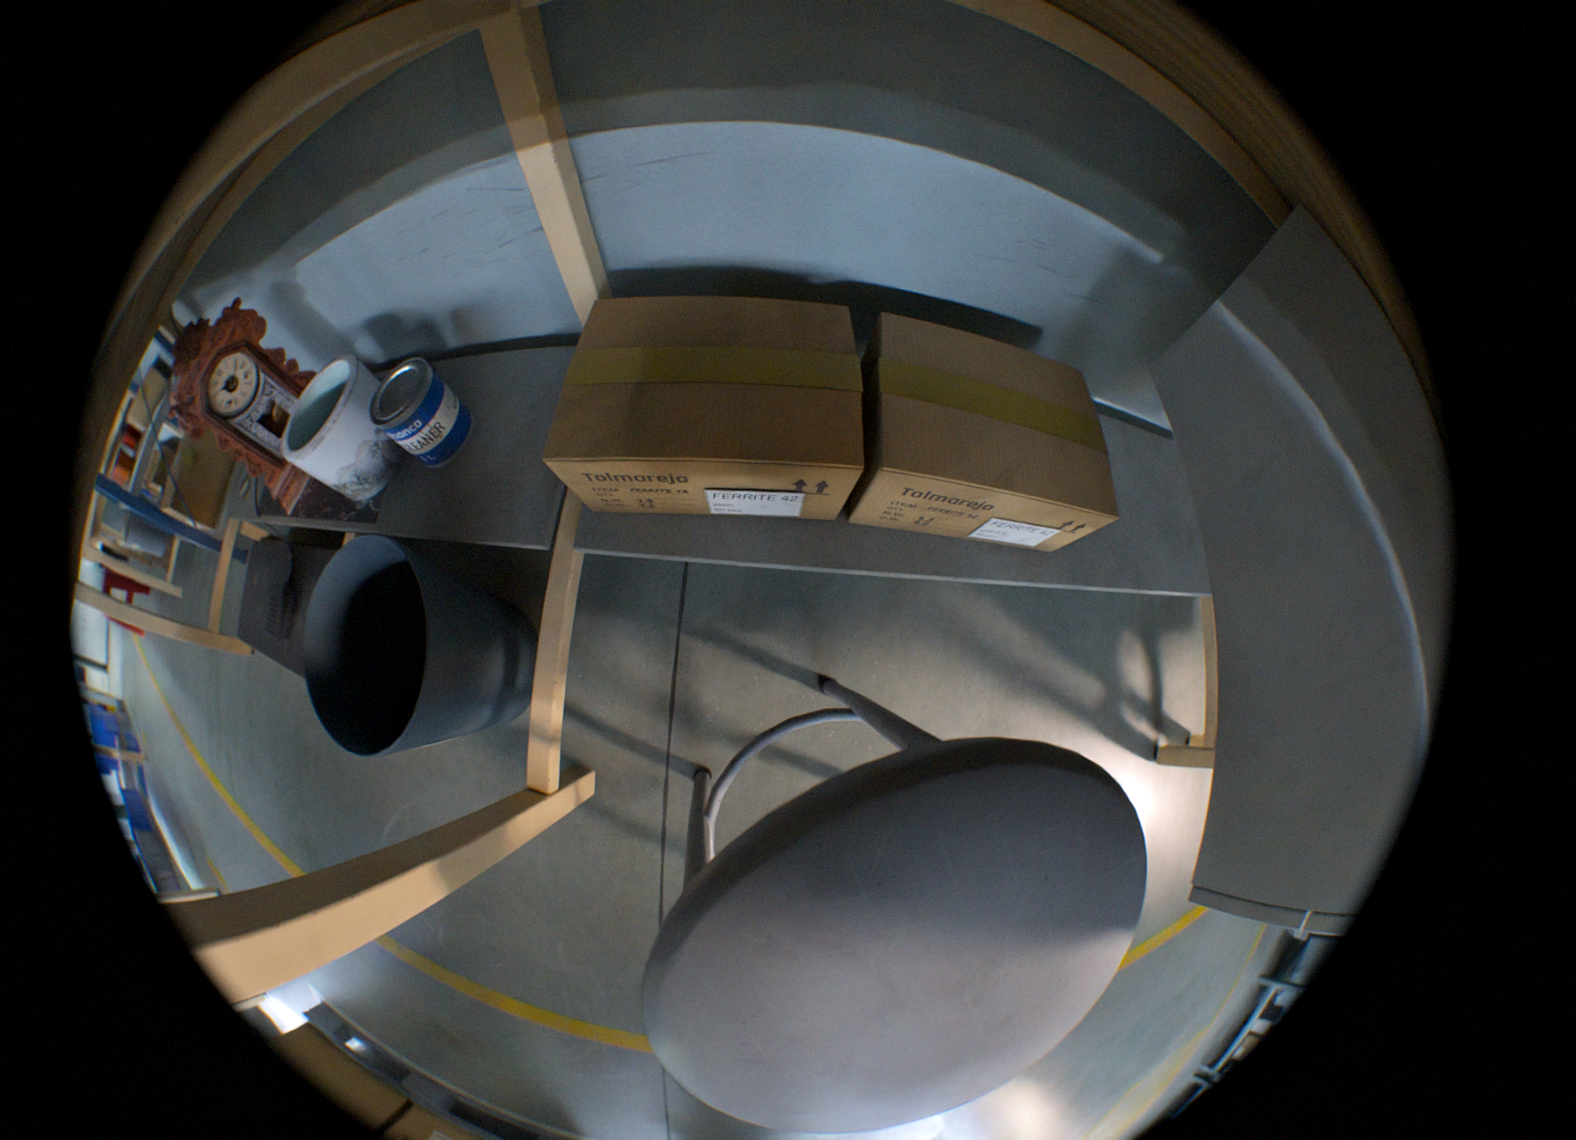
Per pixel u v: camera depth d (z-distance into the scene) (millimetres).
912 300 492
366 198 243
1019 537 450
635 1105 311
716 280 492
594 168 315
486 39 96
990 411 381
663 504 454
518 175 302
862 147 290
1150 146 155
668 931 128
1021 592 669
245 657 531
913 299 490
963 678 625
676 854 532
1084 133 188
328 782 490
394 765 528
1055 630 651
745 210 384
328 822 459
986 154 262
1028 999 108
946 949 124
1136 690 618
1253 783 141
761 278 486
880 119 254
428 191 279
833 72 209
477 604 451
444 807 519
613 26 147
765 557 474
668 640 628
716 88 233
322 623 340
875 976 120
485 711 445
